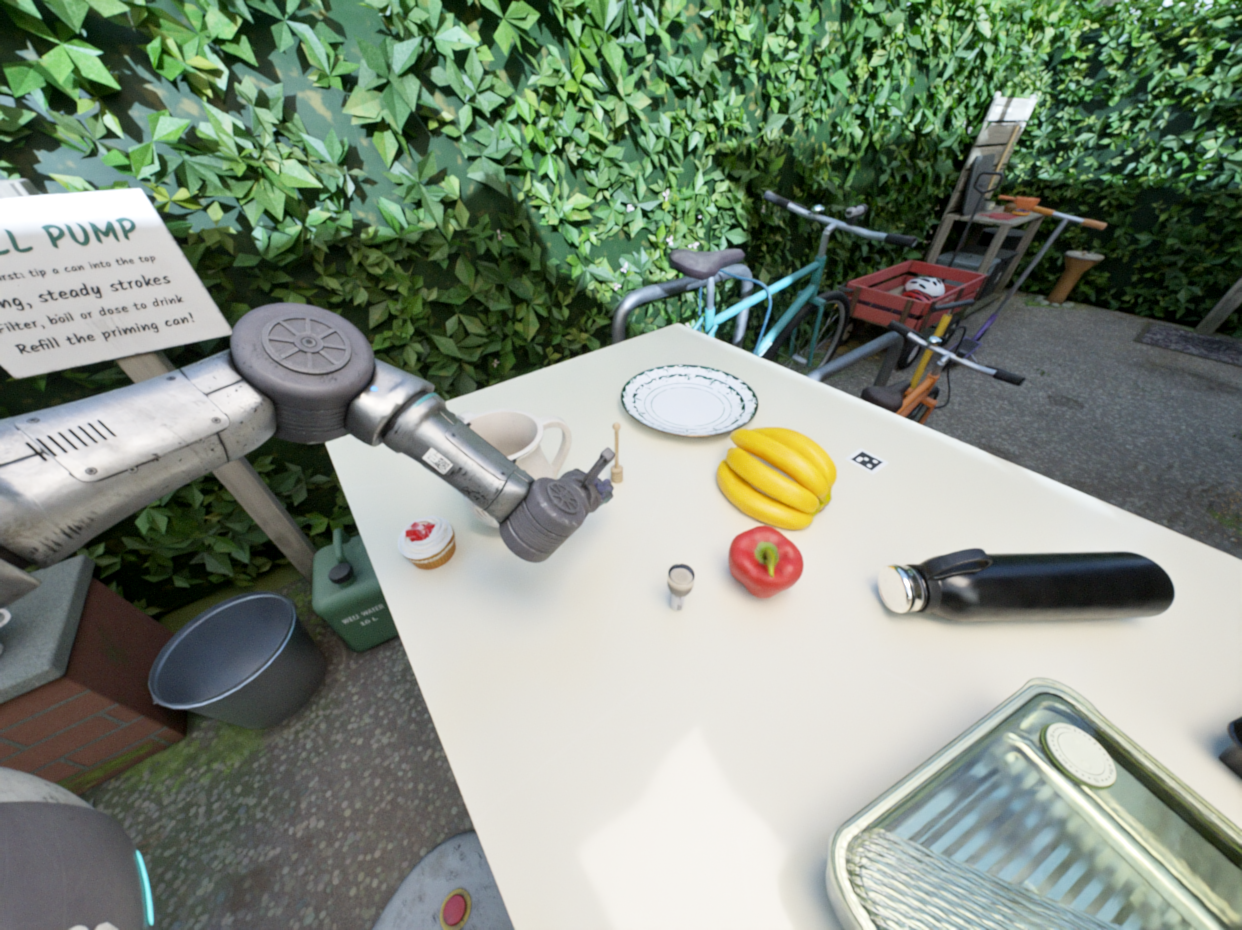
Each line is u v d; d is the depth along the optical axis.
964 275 2.687
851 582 0.509
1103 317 3.207
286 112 0.936
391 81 0.951
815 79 1.757
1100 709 0.397
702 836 0.330
